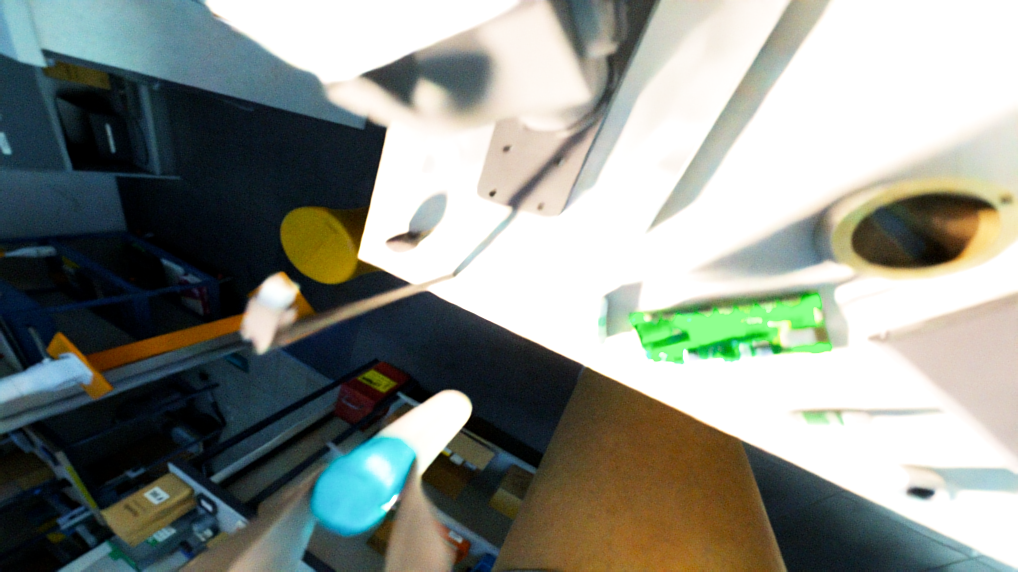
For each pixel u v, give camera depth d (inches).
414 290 9.76
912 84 6.22
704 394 10.27
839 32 6.30
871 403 8.63
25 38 23.46
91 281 71.74
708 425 33.02
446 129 4.74
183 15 29.00
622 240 9.34
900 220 6.99
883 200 6.28
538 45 3.02
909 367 7.48
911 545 45.13
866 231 6.85
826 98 6.71
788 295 8.25
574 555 20.46
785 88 6.88
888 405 8.50
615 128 7.85
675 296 9.41
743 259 8.41
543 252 10.38
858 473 9.48
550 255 10.34
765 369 9.29
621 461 27.26
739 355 9.27
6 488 92.99
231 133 62.12
